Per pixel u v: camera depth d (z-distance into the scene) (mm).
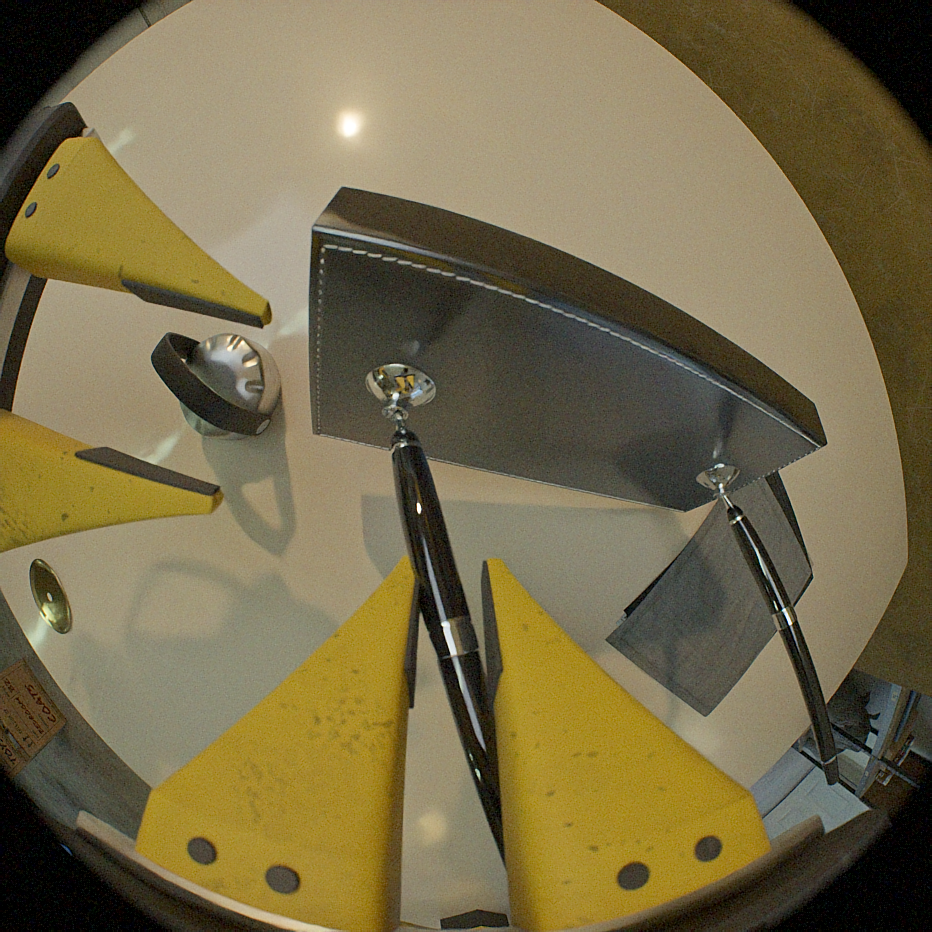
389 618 74
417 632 81
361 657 62
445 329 95
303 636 208
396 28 184
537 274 83
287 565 204
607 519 228
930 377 278
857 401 267
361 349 103
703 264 229
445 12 187
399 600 80
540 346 97
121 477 59
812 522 260
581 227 216
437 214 82
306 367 200
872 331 365
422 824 227
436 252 75
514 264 82
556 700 55
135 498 61
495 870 243
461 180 204
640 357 96
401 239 74
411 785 223
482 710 73
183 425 191
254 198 187
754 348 239
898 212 196
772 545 247
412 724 220
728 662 249
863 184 225
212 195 182
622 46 212
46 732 704
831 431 259
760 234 238
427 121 198
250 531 200
